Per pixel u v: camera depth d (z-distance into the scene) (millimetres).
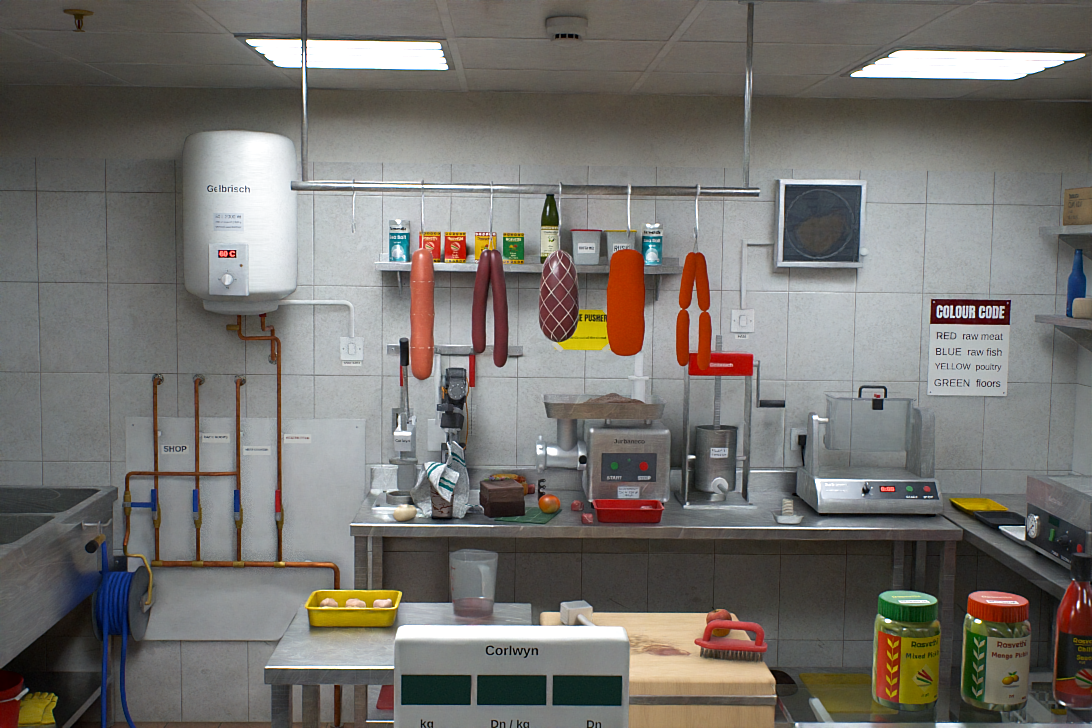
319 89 4589
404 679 1389
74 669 4753
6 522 4185
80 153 4590
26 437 4671
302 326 4660
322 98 4594
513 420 4710
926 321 4714
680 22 3163
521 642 1390
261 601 4733
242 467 4686
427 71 4105
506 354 2903
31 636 3863
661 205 4652
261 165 4229
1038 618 4826
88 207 4602
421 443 4709
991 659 1510
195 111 4587
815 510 4417
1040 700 4252
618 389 4709
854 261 4627
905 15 3031
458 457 4249
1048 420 4759
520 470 4709
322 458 4691
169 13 3131
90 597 4730
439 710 1394
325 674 2708
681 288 2898
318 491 4701
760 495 4676
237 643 4759
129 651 4752
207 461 4681
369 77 4271
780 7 2953
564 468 4730
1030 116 4662
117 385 4662
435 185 2860
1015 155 4674
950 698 4472
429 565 4750
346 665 2719
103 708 4370
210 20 3212
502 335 2891
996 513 4317
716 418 4500
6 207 4595
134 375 4660
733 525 4158
